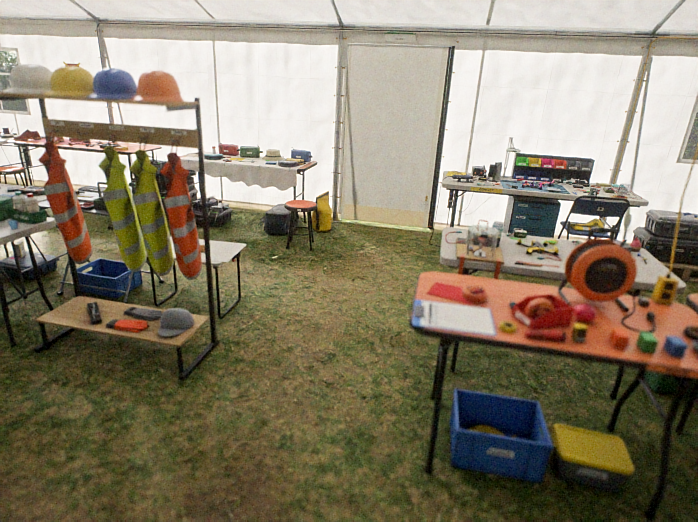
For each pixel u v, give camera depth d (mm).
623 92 4475
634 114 4519
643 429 2358
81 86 2266
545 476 2040
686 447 2250
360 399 2478
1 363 2631
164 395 2435
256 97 5307
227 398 2430
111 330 2616
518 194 4250
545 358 2942
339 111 5151
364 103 5062
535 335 1699
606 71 4440
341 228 5301
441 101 4876
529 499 1922
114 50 5505
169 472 1967
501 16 4363
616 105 4528
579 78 4516
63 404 2334
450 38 4647
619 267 1893
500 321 1828
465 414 2280
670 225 4214
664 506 1920
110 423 2224
